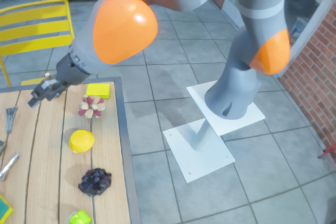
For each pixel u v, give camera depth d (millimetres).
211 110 919
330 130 1556
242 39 666
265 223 1138
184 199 1177
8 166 461
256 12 485
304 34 1744
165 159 1328
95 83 715
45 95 411
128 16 335
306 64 1744
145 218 1075
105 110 645
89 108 578
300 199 1266
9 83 902
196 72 1986
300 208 1223
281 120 1734
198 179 1272
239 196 1234
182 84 1836
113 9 338
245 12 511
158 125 1498
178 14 2799
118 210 460
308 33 1696
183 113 1612
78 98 660
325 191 1326
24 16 799
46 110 609
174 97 1713
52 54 1847
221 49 2345
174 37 2355
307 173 1412
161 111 1591
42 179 473
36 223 405
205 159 1360
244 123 908
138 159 1300
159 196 1167
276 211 1194
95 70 408
